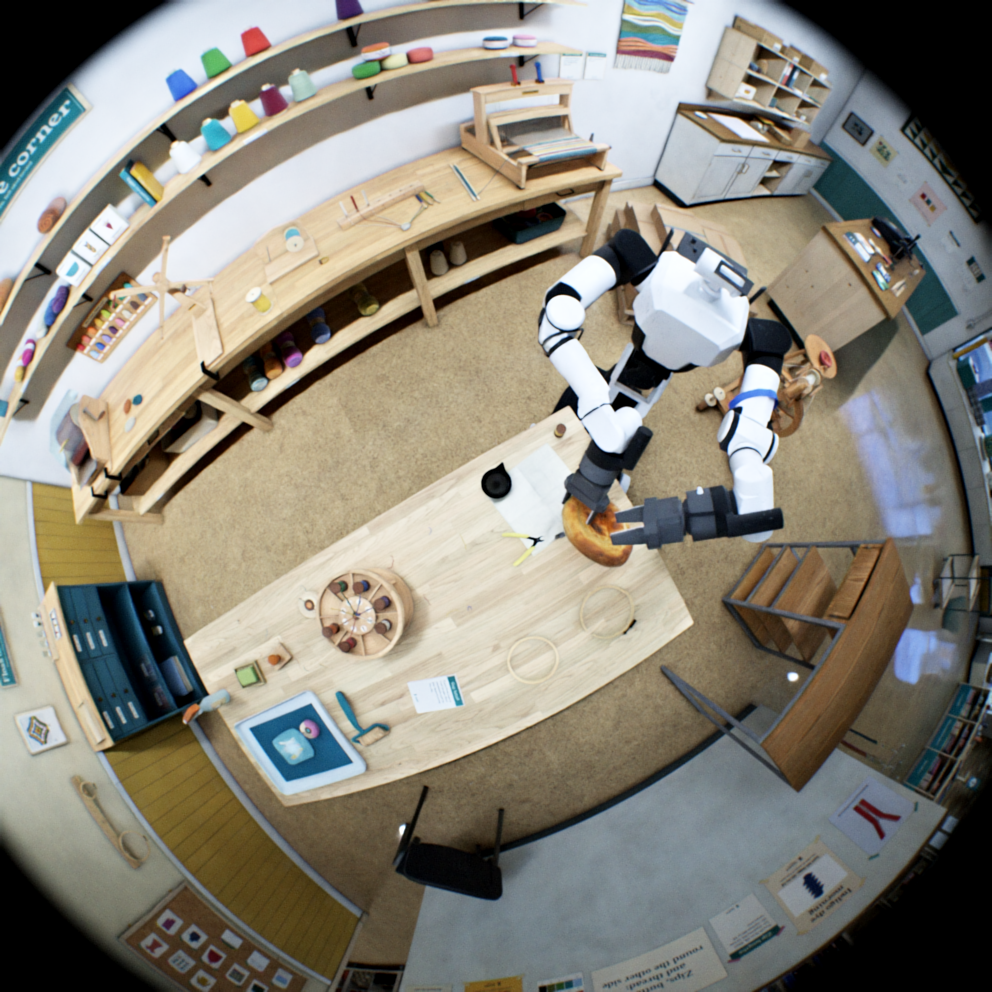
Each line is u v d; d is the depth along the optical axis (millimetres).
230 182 908
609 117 1307
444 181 1286
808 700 749
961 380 1142
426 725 961
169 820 1021
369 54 542
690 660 1712
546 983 439
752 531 432
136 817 819
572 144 1085
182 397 1262
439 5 343
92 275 659
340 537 1919
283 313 1260
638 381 1040
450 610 997
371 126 1010
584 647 960
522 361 1962
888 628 730
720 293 573
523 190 1250
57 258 504
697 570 1769
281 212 1244
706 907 535
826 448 1769
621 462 701
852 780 577
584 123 1346
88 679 978
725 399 1800
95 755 863
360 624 844
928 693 1269
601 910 810
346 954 989
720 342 634
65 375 1002
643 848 1100
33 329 625
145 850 683
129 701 1179
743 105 1036
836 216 1950
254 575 1930
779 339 573
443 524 1025
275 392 1791
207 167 665
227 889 917
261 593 1038
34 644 832
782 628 1446
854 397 1782
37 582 1029
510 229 1683
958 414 1309
